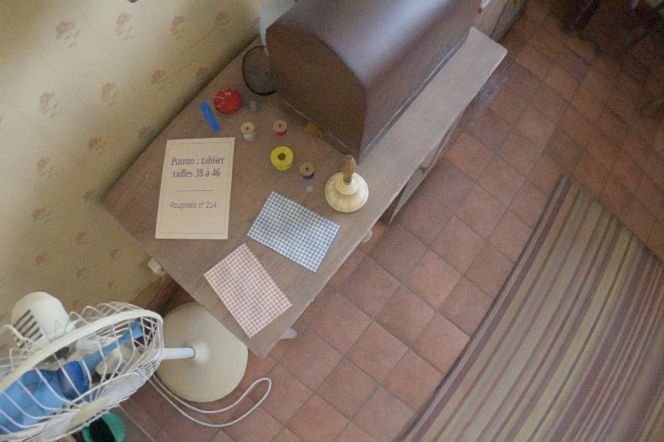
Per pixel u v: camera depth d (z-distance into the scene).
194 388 1.425
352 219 0.832
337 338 1.508
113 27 0.595
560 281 1.545
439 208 1.631
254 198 0.844
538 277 1.550
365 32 0.586
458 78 0.917
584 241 1.586
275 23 0.606
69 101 0.616
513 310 1.519
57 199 0.733
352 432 1.418
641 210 1.627
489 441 1.390
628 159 1.692
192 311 1.501
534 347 1.480
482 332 1.500
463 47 0.941
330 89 0.670
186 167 0.858
